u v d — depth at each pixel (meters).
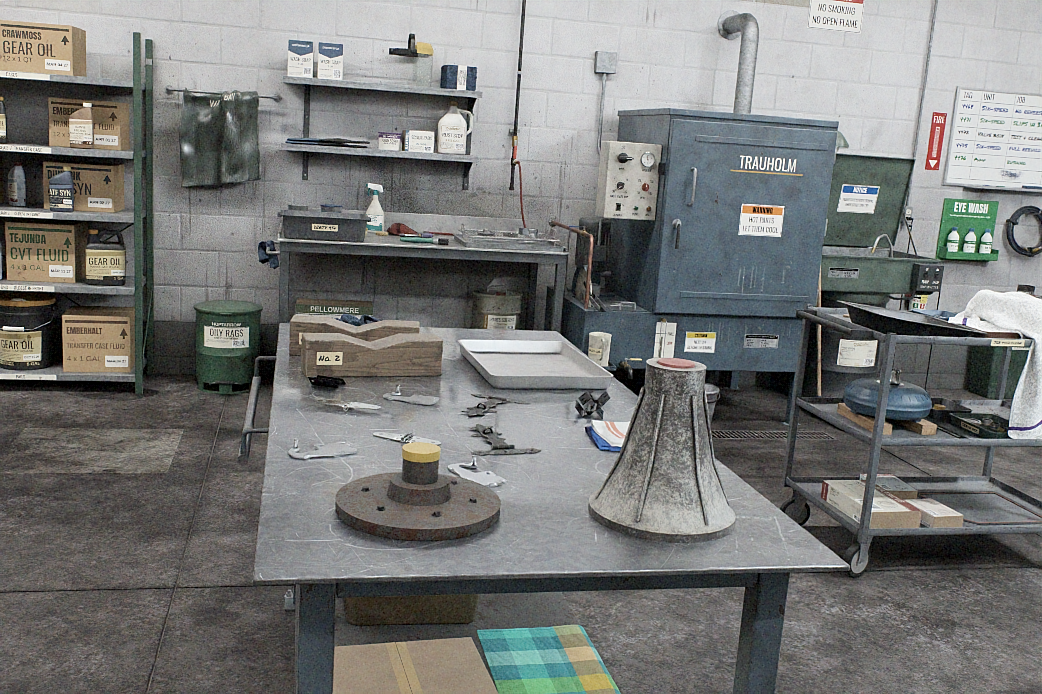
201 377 5.515
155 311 5.754
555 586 1.483
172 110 5.552
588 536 1.542
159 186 5.620
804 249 5.436
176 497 3.956
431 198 5.940
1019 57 6.523
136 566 3.326
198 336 5.488
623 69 6.014
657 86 6.078
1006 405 4.223
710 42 6.087
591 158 6.087
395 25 5.698
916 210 6.600
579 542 1.517
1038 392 3.570
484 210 6.019
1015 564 3.876
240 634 2.932
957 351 6.882
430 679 2.203
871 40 6.293
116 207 5.354
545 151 6.020
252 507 3.908
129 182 5.584
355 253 5.182
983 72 6.493
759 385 6.635
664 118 5.257
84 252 5.474
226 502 3.940
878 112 6.402
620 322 5.353
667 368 1.569
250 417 2.358
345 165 5.801
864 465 5.020
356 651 2.300
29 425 4.722
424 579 1.368
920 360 6.838
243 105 5.506
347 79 5.706
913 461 5.148
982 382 6.753
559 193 6.091
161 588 3.188
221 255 5.764
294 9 5.572
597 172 6.112
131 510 3.794
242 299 5.839
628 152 5.242
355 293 5.968
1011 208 6.739
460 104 5.862
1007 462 5.250
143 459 4.364
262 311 5.877
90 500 3.863
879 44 6.310
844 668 2.982
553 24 5.877
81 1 5.349
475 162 5.700
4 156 5.428
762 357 5.565
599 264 5.863
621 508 1.579
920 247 6.661
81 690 2.592
